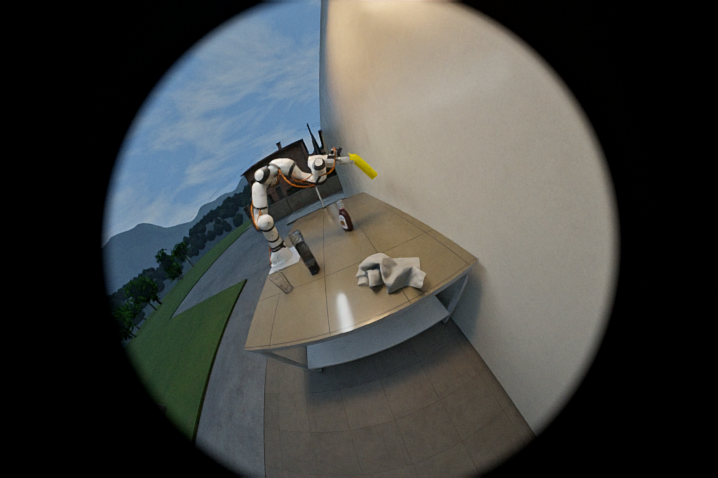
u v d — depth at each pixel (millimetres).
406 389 544
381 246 729
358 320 420
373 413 450
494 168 258
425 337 817
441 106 292
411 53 185
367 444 264
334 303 510
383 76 389
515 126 123
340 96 981
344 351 736
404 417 383
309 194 7383
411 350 774
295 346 394
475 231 455
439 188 576
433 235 661
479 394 313
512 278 302
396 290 476
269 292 682
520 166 171
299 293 612
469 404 295
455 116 275
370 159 1236
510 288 314
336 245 890
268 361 876
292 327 451
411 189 831
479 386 354
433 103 311
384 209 1154
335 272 669
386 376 664
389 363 742
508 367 267
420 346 774
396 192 1062
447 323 831
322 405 532
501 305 365
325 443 274
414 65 226
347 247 828
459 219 530
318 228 1277
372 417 426
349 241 880
